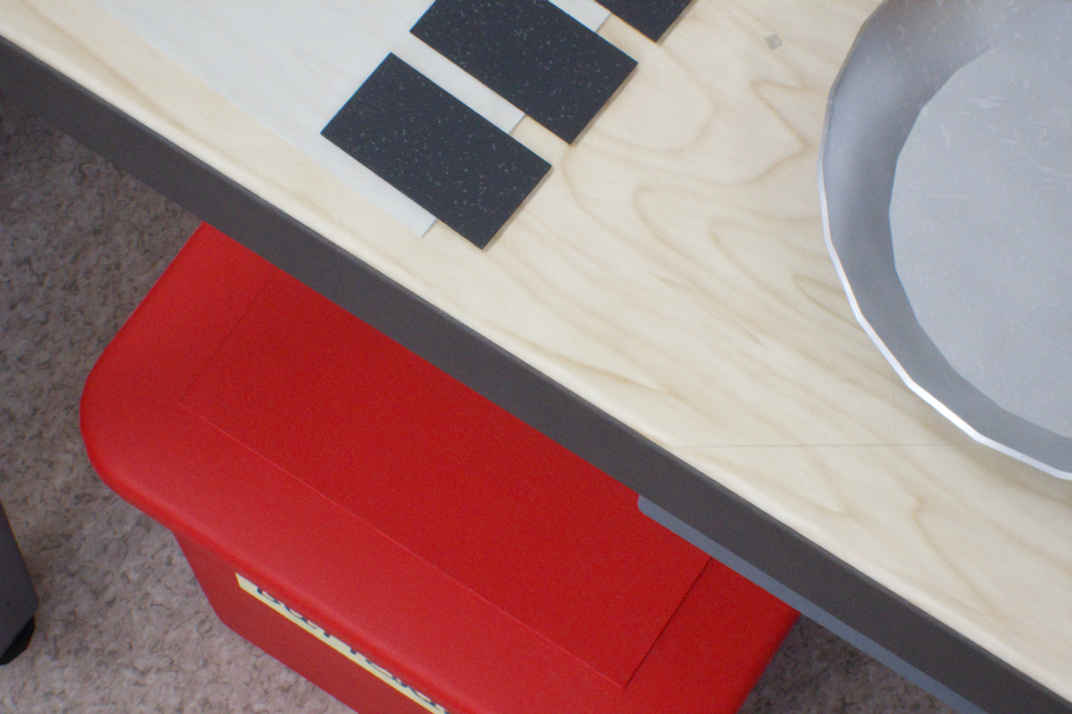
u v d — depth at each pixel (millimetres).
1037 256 526
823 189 512
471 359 532
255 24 541
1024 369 519
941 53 536
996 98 537
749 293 525
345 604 1064
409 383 1093
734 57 541
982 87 538
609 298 524
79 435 1302
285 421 1086
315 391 1091
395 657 1059
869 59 524
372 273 527
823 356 521
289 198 529
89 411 1089
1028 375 518
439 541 1072
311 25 542
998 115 536
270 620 1196
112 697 1261
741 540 527
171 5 542
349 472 1080
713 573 1071
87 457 1299
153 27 541
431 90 536
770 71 540
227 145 533
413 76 537
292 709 1261
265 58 539
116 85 536
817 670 1272
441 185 529
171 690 1263
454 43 539
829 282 526
